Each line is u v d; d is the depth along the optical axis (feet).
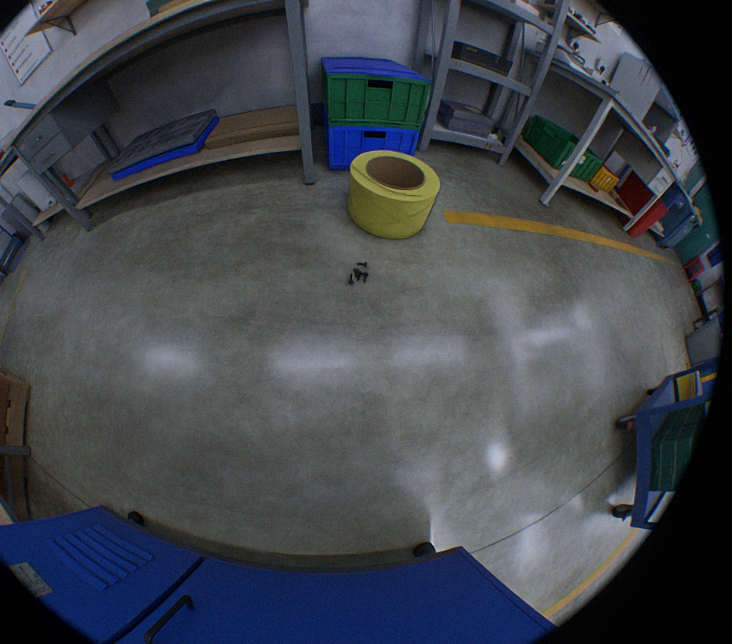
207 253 2.604
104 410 1.755
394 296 2.193
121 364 2.009
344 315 2.139
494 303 2.070
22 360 2.021
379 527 1.250
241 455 1.612
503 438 1.449
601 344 1.606
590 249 2.339
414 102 2.090
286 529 1.289
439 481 1.382
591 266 2.176
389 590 0.596
